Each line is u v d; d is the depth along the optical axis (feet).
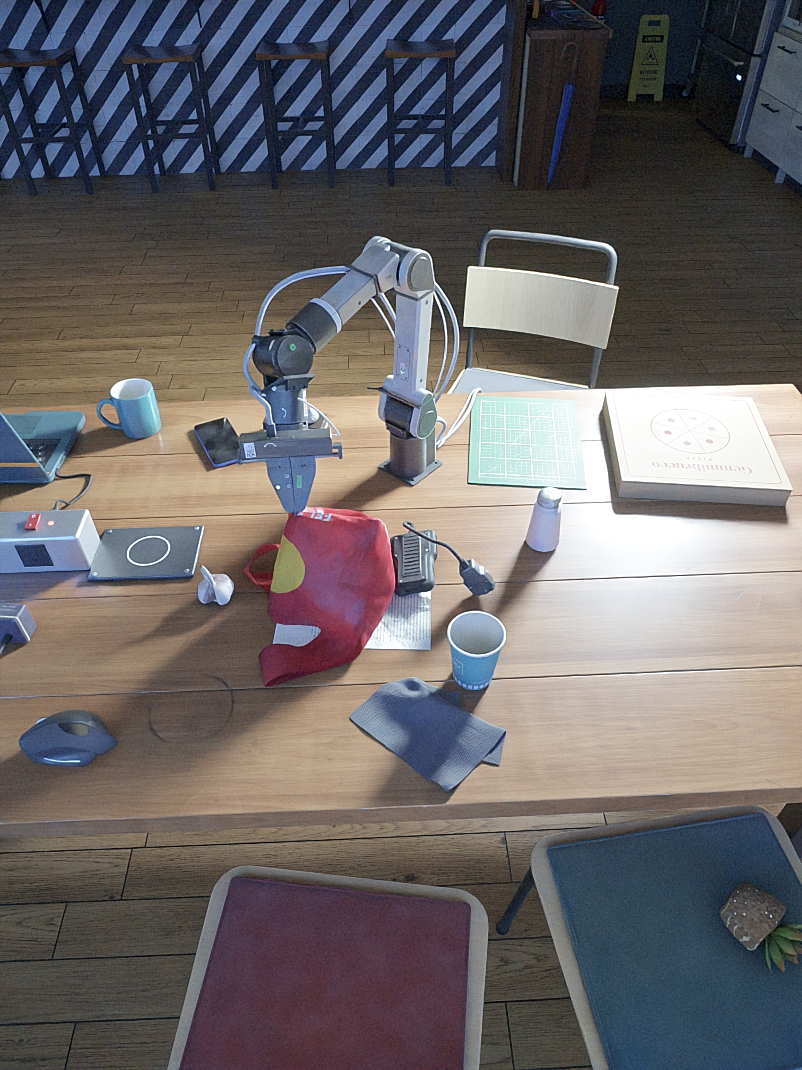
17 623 3.588
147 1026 4.592
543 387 7.052
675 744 3.253
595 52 13.804
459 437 4.929
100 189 15.767
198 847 5.420
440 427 5.014
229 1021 3.280
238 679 3.525
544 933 4.974
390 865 5.316
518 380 7.156
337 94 15.545
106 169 16.345
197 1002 3.341
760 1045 3.197
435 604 3.860
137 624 3.776
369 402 5.243
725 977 3.391
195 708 3.409
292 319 3.386
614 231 13.828
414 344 4.036
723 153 17.270
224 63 15.065
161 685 3.503
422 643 3.671
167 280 12.427
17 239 13.811
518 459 4.735
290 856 5.369
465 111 15.871
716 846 3.841
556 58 13.847
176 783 3.137
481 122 16.032
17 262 13.043
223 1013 3.305
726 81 16.972
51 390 9.962
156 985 4.760
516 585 3.953
